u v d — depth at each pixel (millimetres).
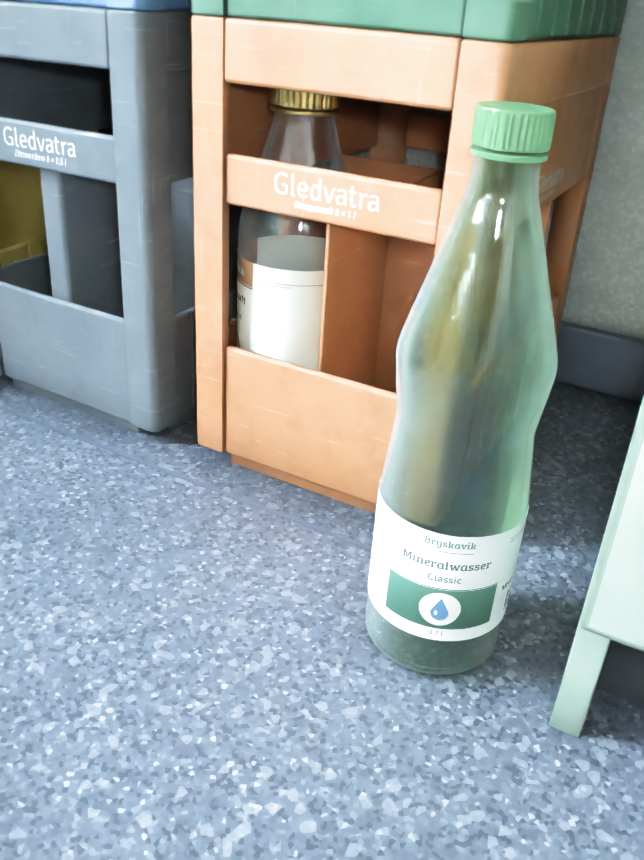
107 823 352
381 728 407
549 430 698
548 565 532
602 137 686
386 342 617
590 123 623
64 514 550
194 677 430
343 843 350
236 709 412
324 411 548
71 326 630
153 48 504
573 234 685
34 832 345
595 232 721
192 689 422
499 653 458
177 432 657
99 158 548
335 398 539
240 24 461
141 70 502
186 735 396
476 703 425
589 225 721
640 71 651
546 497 604
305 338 555
